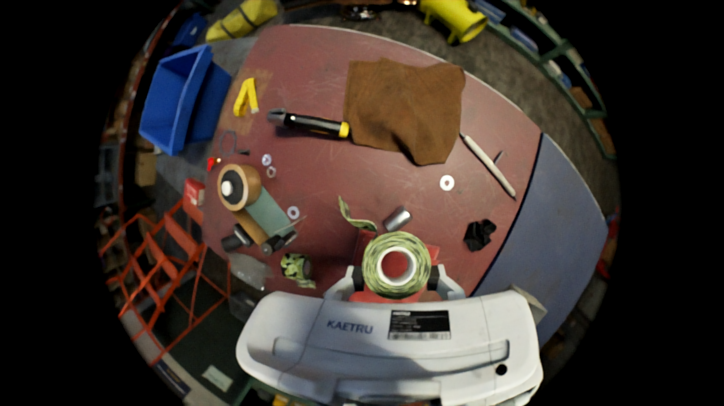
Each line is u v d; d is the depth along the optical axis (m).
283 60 0.332
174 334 0.896
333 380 0.066
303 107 0.348
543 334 0.364
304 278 0.359
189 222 1.703
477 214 0.339
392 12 1.038
